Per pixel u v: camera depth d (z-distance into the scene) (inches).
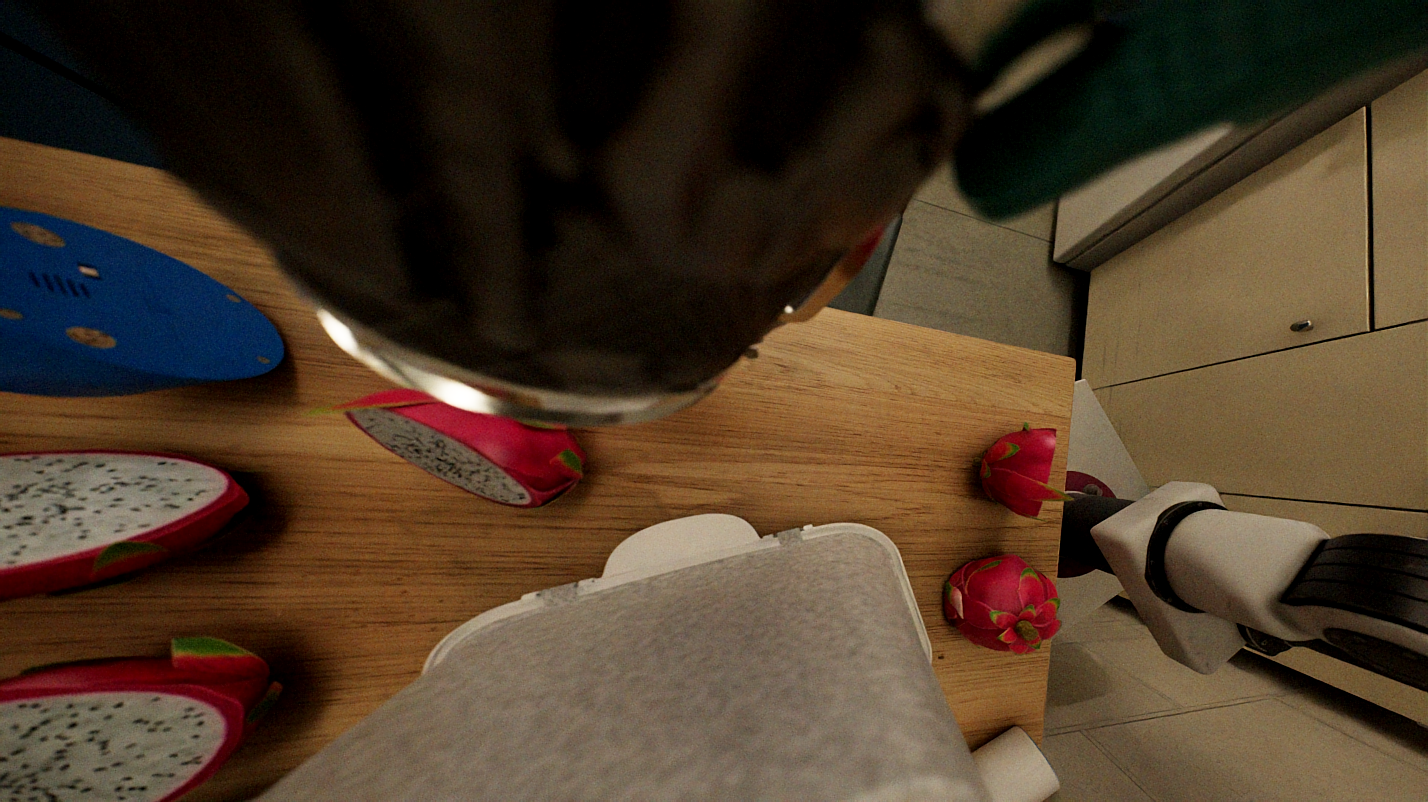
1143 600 11.52
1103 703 21.04
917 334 12.07
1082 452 19.37
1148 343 37.69
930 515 11.73
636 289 1.98
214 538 6.84
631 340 2.39
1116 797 14.83
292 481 7.53
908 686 4.27
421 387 3.26
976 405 12.54
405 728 4.71
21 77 15.24
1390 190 23.21
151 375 5.79
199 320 6.49
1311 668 22.76
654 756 3.61
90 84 16.79
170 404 7.11
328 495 7.67
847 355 11.29
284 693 7.28
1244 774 16.62
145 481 6.30
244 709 6.11
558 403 3.52
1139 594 11.51
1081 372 49.54
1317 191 26.71
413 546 8.00
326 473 7.68
